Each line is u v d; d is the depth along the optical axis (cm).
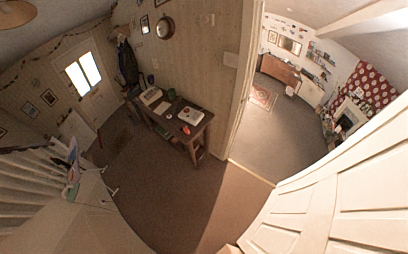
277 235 38.1
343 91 106.9
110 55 120.7
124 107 217.5
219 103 81.1
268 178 128.4
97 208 50.3
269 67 261.4
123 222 72.3
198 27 42.7
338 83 117.4
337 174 23.9
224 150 122.4
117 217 71.4
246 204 110.0
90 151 139.7
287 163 138.1
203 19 34.3
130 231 66.3
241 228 88.5
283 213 56.4
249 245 51.6
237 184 127.9
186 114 84.8
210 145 139.8
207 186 127.7
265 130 176.2
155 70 101.1
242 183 128.2
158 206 106.6
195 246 72.5
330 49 83.0
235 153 154.0
